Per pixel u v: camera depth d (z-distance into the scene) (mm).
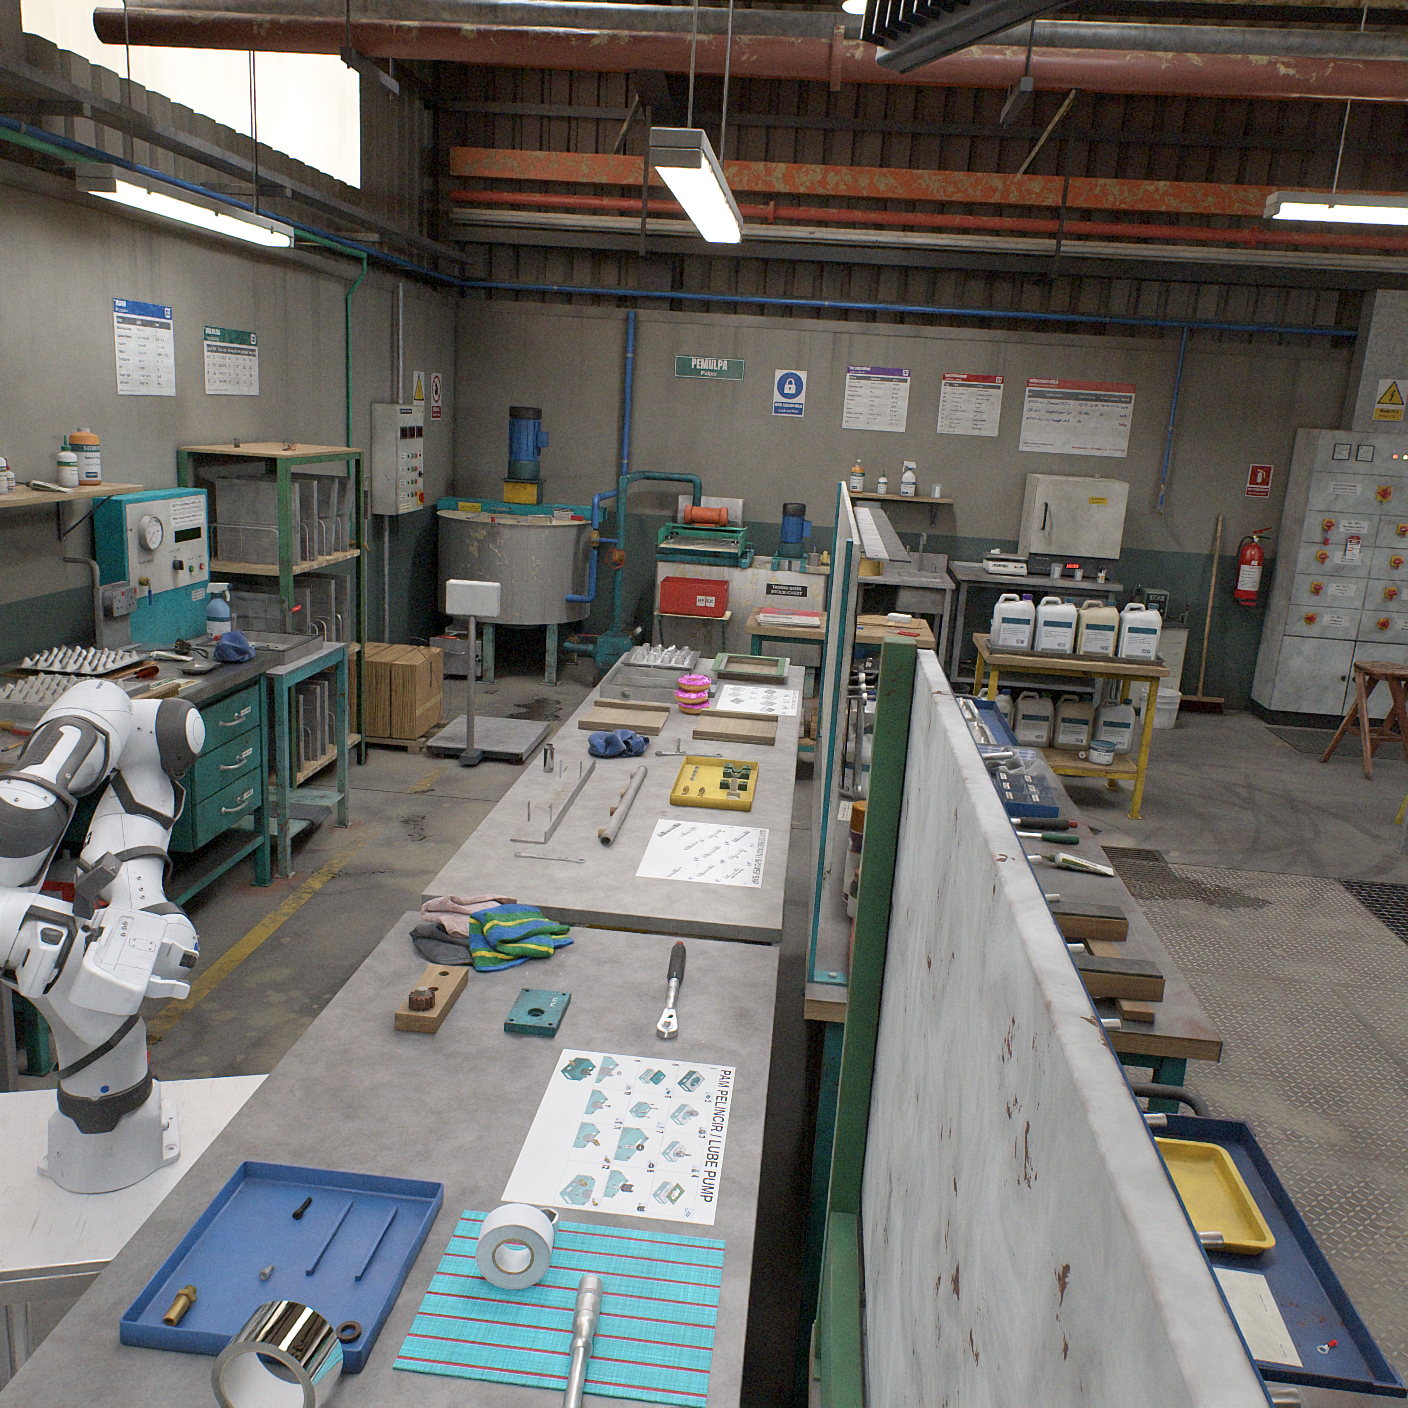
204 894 4335
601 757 3308
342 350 6382
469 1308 1294
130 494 4434
